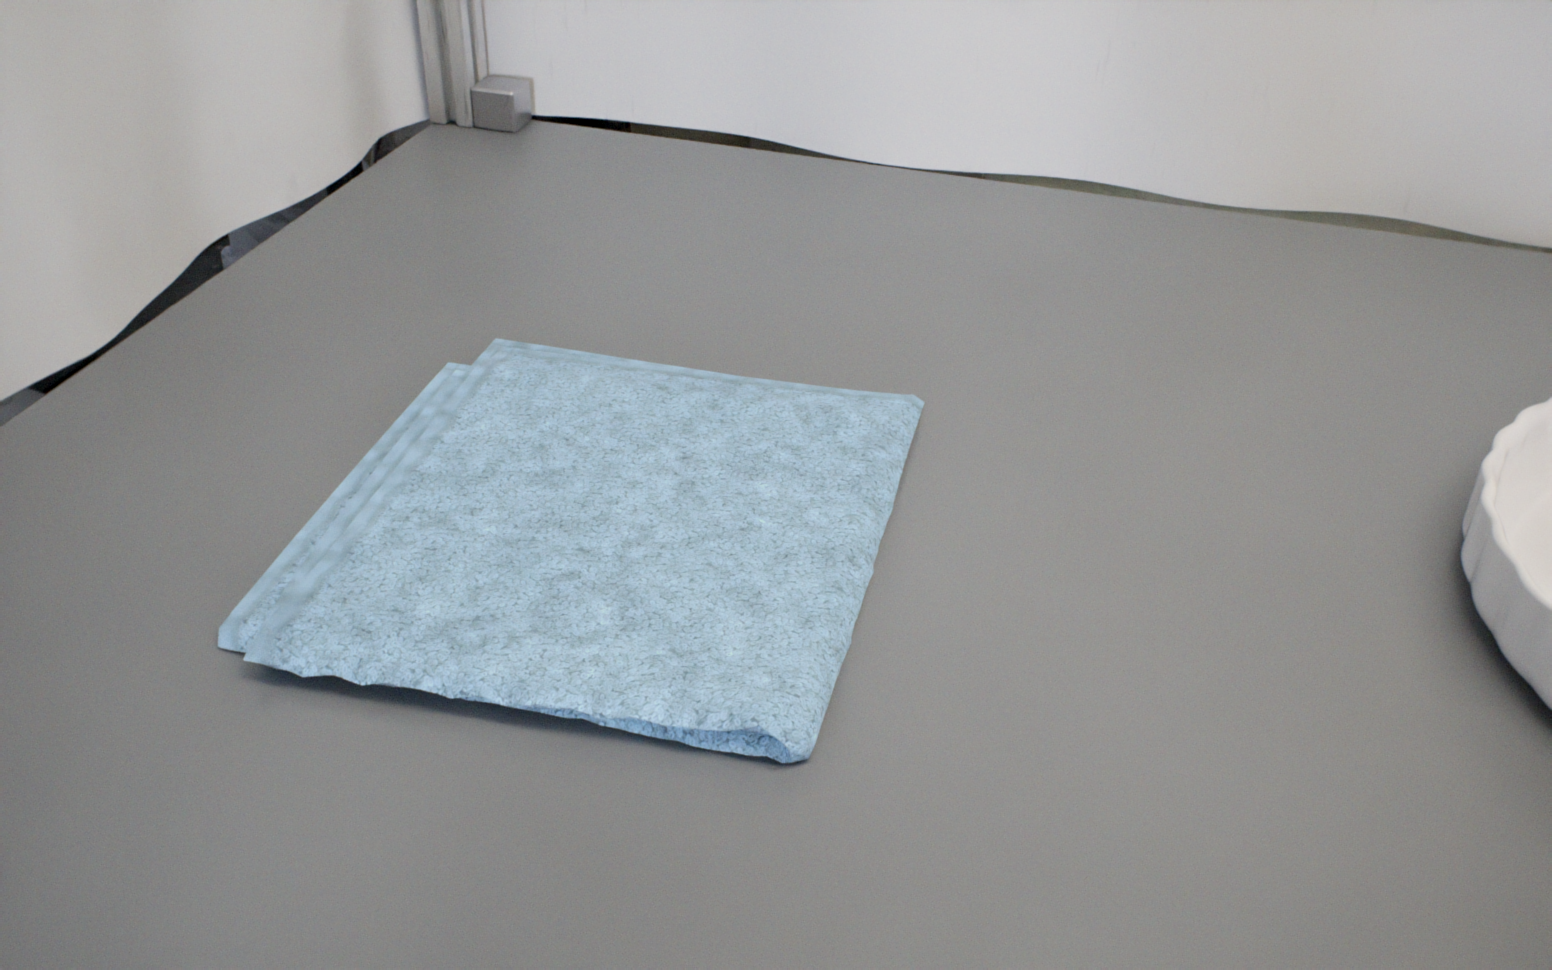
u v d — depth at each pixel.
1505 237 0.802
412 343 0.668
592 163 0.862
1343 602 0.523
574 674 0.458
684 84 0.901
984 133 0.853
